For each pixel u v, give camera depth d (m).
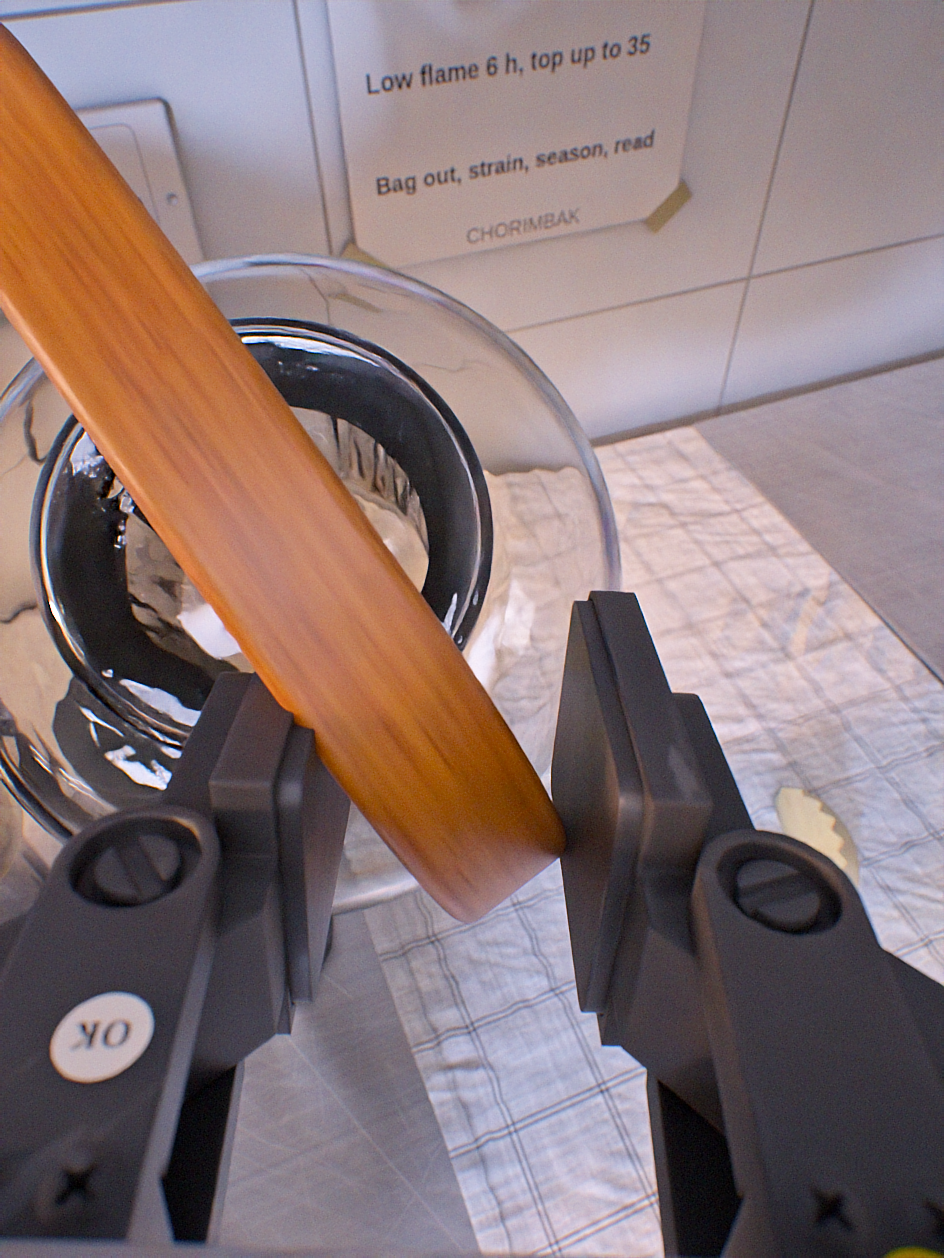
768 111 0.520
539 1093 0.343
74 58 0.379
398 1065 0.352
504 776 0.083
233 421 0.076
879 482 0.601
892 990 0.056
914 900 0.394
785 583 0.535
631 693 0.081
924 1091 0.050
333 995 0.372
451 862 0.085
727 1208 0.064
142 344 0.076
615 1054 0.352
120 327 0.077
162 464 0.075
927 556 0.549
